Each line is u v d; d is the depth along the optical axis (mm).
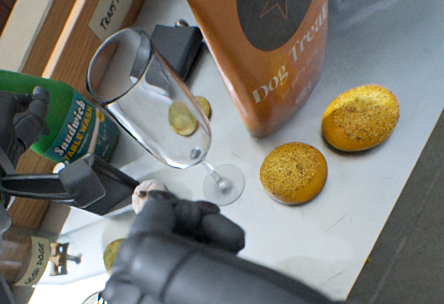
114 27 449
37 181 155
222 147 368
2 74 295
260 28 217
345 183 300
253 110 290
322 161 289
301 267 307
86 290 431
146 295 68
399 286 963
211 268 60
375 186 287
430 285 927
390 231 998
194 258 62
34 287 482
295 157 290
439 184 955
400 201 997
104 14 427
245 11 201
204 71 398
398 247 982
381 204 283
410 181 992
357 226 289
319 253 301
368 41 310
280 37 236
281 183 297
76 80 438
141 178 417
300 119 330
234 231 93
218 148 370
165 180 398
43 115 231
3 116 192
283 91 284
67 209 475
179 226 100
